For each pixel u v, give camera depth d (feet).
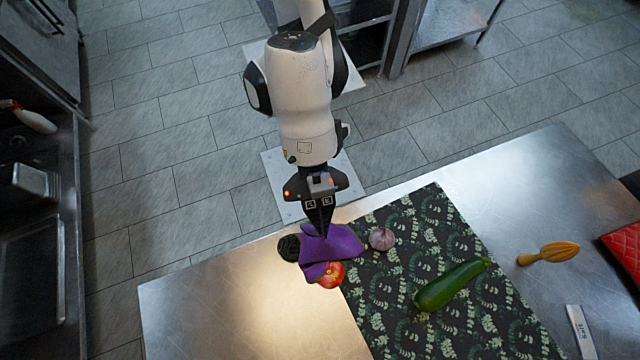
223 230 5.347
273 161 5.905
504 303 2.041
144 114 6.561
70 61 6.201
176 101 6.702
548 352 1.908
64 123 5.689
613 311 2.007
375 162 5.884
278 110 1.336
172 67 7.175
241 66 7.133
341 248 2.035
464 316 2.012
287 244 2.168
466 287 2.093
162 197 5.664
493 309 2.026
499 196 2.392
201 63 7.210
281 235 2.296
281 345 1.967
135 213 5.534
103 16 8.091
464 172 2.495
